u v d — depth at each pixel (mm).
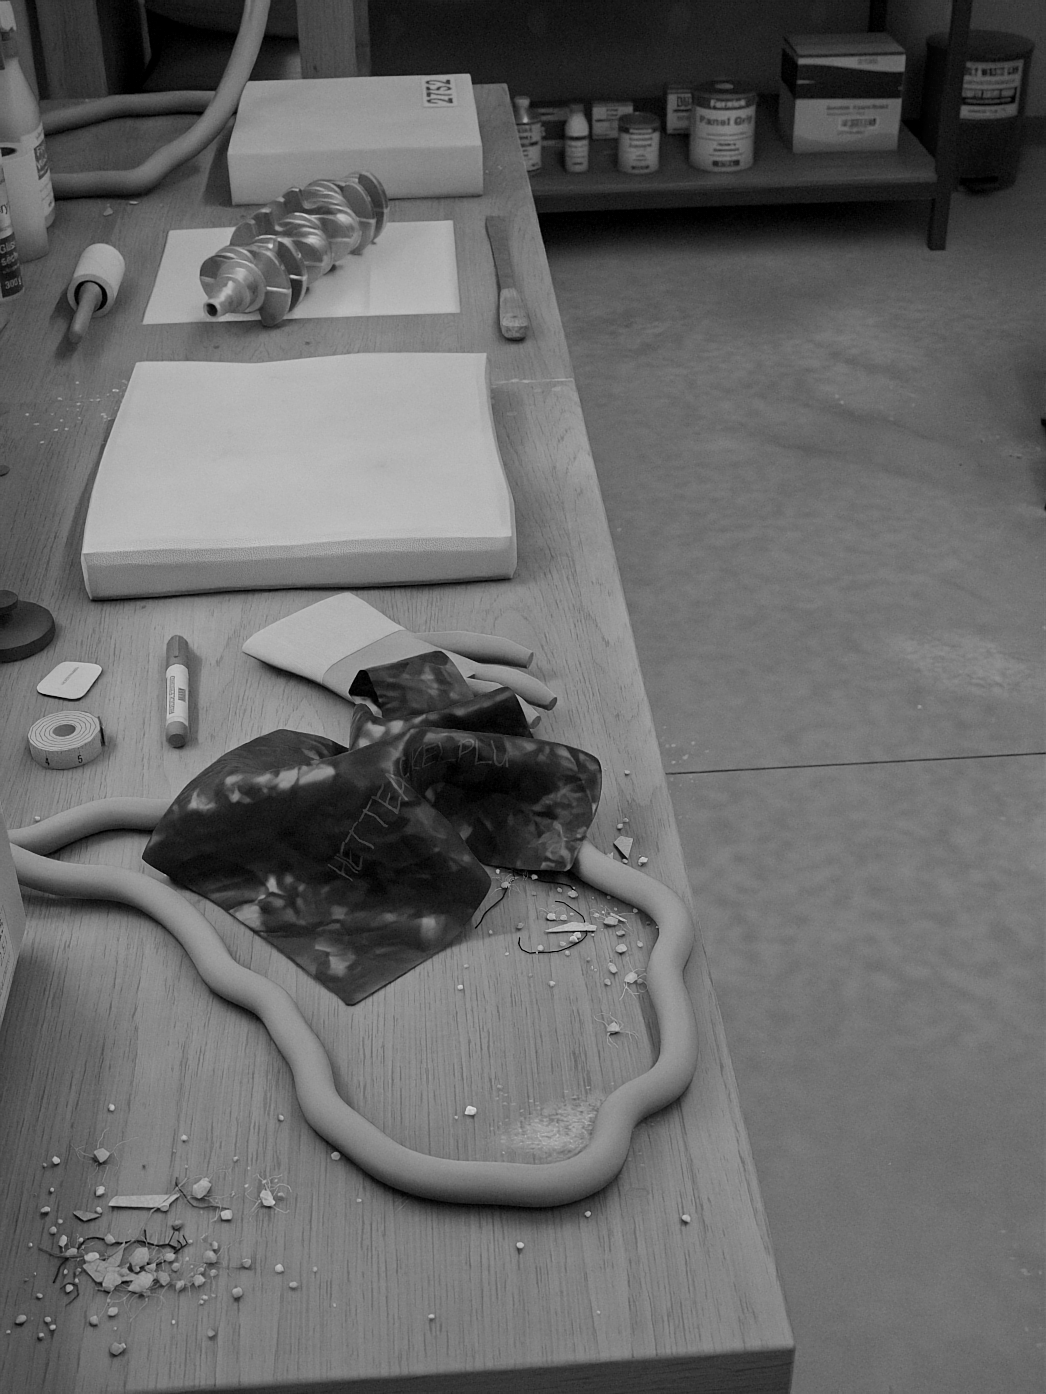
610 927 1134
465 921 1121
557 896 1160
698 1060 1035
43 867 1146
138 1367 866
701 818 2643
